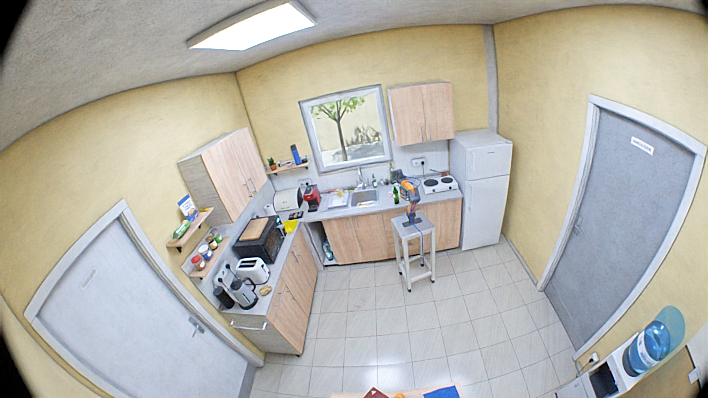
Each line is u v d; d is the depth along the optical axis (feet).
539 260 6.604
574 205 4.661
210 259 4.883
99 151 2.381
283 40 5.271
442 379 5.119
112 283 2.428
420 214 7.626
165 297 3.709
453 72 7.554
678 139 1.195
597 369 2.399
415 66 7.521
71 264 1.522
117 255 2.718
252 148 6.953
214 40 2.864
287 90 7.977
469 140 7.614
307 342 6.996
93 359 1.308
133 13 1.024
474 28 6.611
